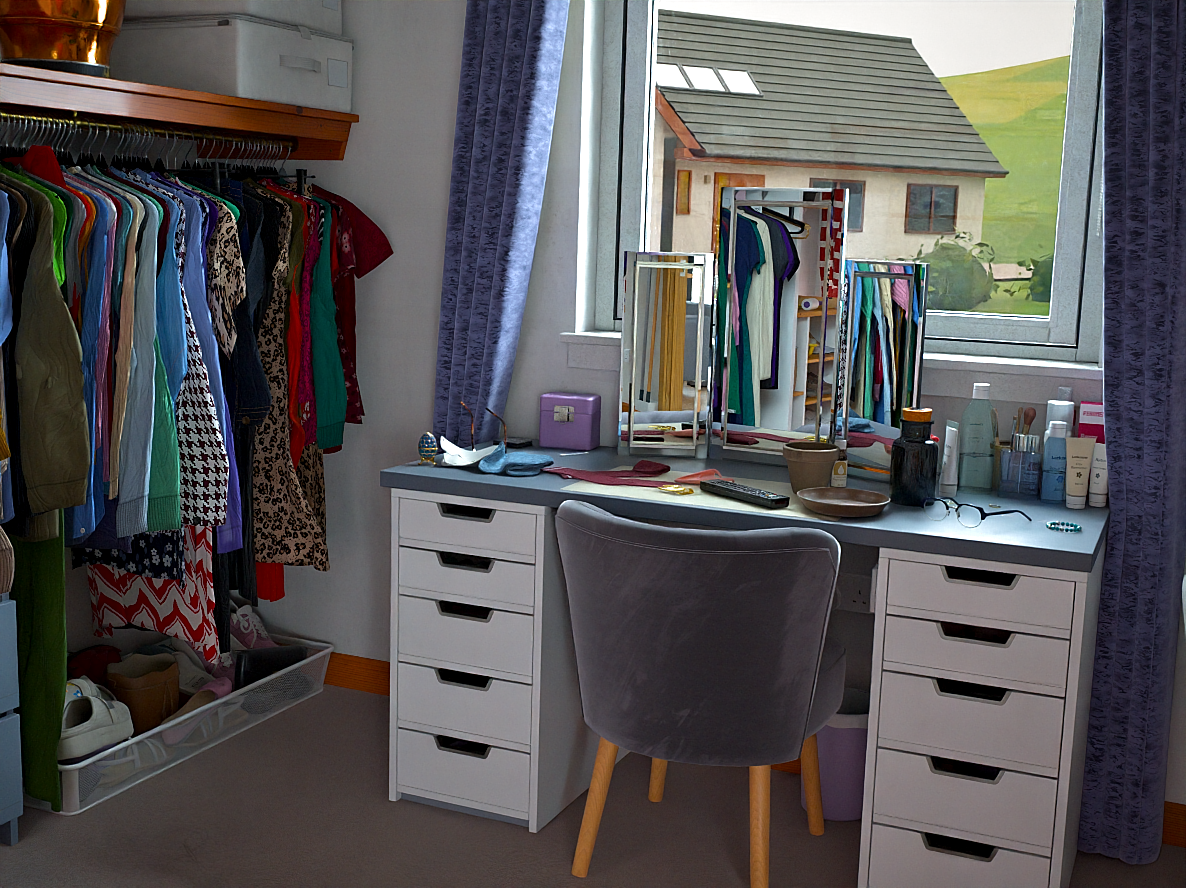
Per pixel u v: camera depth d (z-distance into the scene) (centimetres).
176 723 317.3
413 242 352.9
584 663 269.4
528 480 289.2
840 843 291.8
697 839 291.5
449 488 288.7
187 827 289.6
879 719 257.9
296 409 336.3
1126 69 266.8
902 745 256.7
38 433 255.6
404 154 350.6
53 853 276.1
